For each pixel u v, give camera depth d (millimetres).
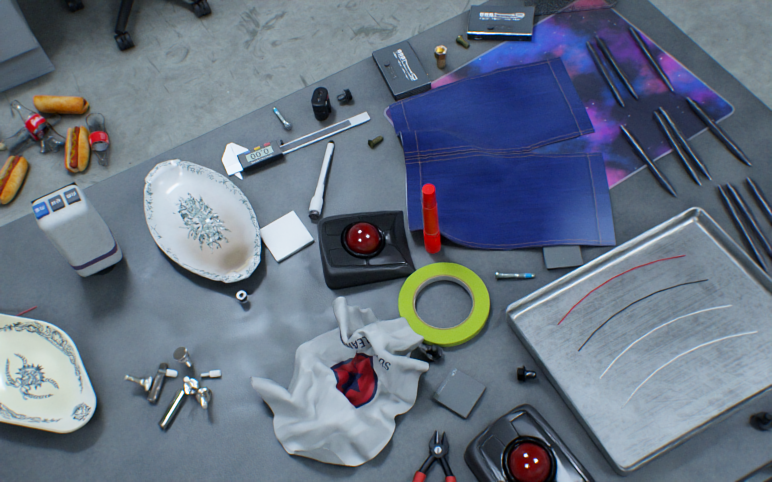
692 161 1176
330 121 1281
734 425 981
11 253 1210
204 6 2625
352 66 1336
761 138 1185
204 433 1038
